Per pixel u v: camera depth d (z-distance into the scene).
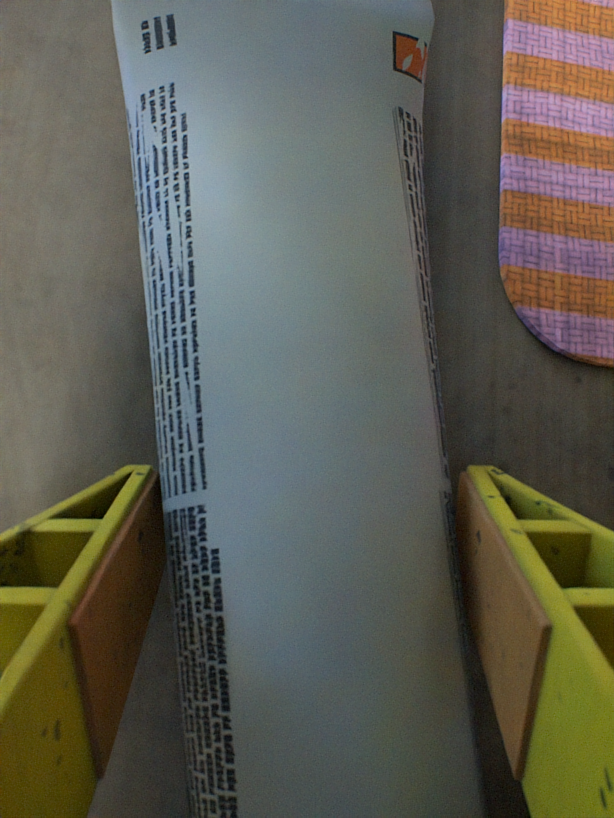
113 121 0.126
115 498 0.095
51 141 0.123
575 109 0.140
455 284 0.130
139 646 0.089
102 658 0.073
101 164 0.124
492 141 0.138
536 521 0.083
